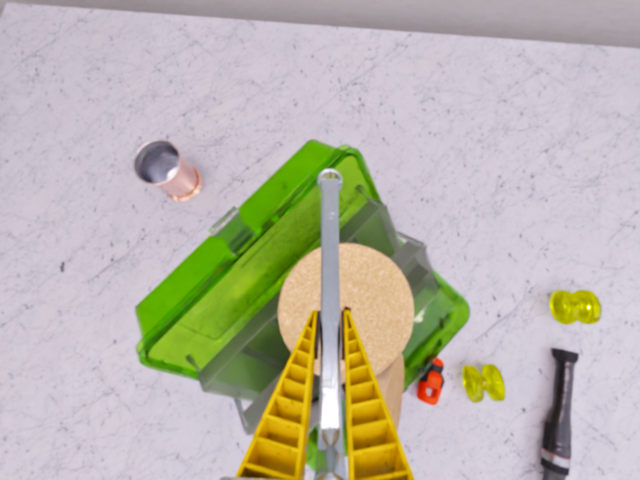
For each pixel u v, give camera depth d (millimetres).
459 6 763
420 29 838
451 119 655
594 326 566
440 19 802
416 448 547
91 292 633
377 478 108
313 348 171
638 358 552
